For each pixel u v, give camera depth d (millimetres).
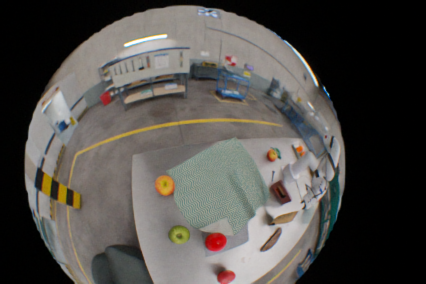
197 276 249
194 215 391
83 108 2528
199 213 392
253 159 513
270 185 440
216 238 281
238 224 361
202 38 1476
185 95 2253
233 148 540
